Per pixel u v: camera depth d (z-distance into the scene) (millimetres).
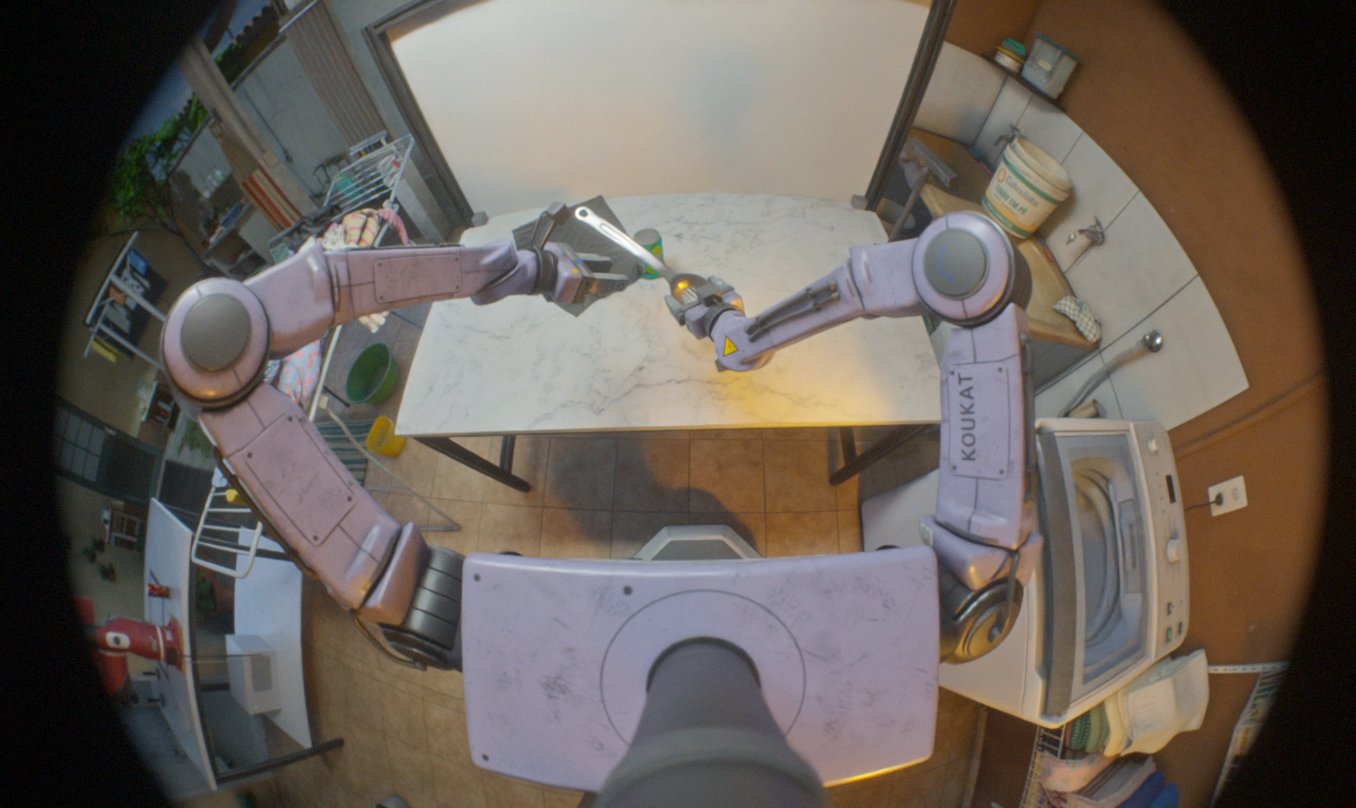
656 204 949
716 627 202
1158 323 449
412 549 235
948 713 1076
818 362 764
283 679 851
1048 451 503
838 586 209
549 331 800
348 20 736
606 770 169
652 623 204
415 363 786
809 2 408
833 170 861
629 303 821
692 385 747
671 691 124
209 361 95
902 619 199
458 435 740
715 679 131
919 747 165
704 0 425
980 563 215
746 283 838
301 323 172
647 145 804
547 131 723
